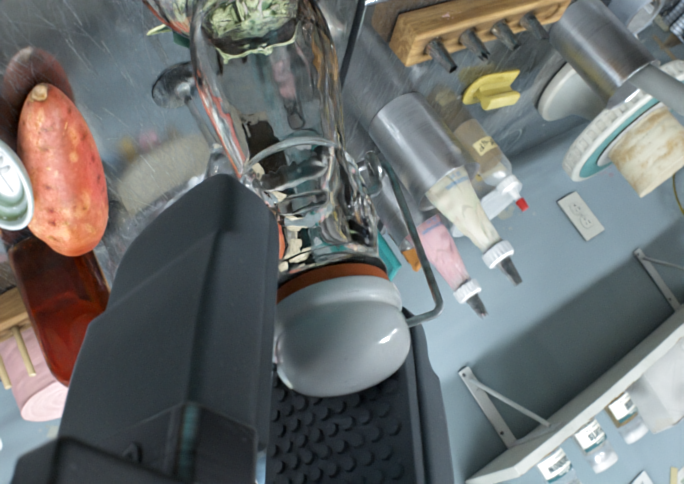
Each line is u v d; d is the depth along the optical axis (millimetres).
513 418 1082
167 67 521
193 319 76
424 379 113
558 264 1262
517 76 973
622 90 906
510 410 1088
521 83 1008
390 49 700
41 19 397
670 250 1349
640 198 1405
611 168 1430
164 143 613
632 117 967
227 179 98
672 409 1010
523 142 1297
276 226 99
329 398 120
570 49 866
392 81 768
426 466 100
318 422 119
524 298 1206
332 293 99
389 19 647
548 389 1122
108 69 481
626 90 904
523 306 1197
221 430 66
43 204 471
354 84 724
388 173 122
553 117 1173
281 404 129
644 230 1359
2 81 420
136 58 489
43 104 425
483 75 899
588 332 1198
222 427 66
